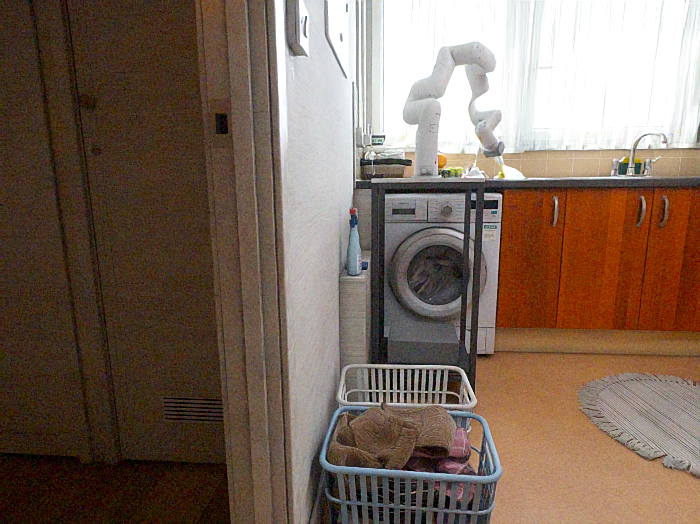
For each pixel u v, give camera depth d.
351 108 2.067
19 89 1.251
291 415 0.814
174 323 1.346
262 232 0.742
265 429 0.798
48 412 1.456
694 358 2.260
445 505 1.119
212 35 0.689
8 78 1.248
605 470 1.396
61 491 1.322
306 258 1.019
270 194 0.728
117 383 1.403
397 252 2.198
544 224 2.177
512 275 2.239
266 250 0.747
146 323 1.354
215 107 0.709
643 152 2.601
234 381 0.799
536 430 1.623
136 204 1.285
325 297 1.314
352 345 1.677
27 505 1.266
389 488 1.087
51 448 1.473
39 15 1.205
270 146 0.714
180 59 1.196
